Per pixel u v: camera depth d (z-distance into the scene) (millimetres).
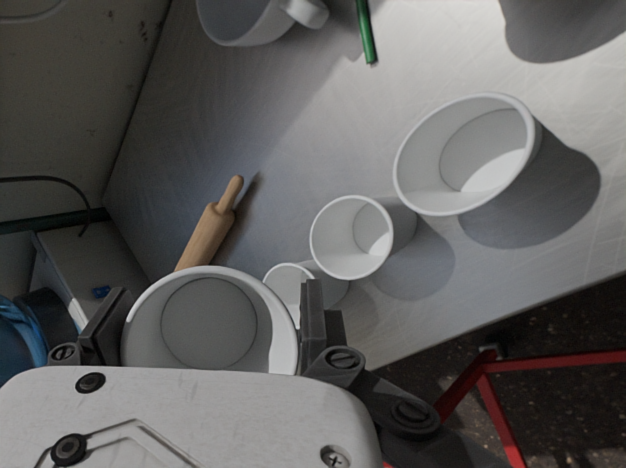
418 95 313
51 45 450
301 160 405
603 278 272
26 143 551
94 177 692
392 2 308
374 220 363
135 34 491
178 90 502
